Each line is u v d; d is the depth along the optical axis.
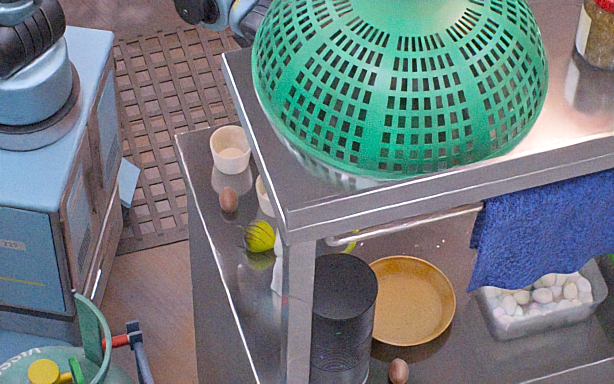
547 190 1.848
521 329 2.199
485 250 1.888
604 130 1.819
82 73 2.803
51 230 2.691
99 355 2.473
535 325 2.203
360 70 1.727
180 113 3.541
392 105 1.833
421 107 1.723
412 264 2.271
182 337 3.202
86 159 2.800
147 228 3.357
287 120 1.791
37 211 2.653
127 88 3.575
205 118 3.529
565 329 2.232
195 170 2.381
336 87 1.846
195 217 2.465
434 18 1.746
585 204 1.875
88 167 2.826
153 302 3.249
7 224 2.695
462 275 2.282
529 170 1.775
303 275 1.817
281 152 1.789
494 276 1.947
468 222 2.337
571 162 1.788
